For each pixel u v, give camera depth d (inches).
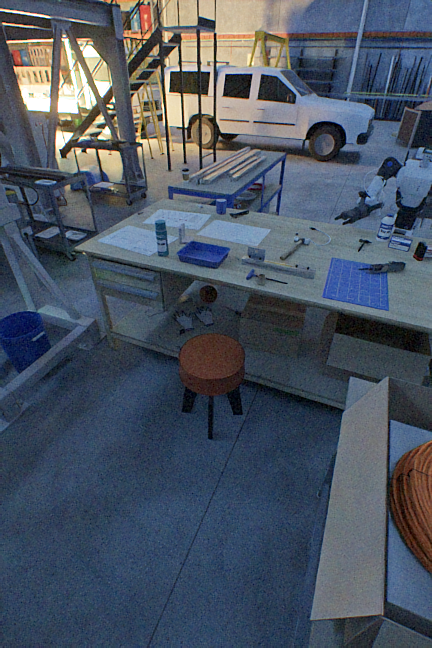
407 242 78.13
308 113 286.98
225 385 66.32
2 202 83.37
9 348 83.79
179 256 72.29
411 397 36.39
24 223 133.40
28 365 88.17
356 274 69.34
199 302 105.95
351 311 59.43
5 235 86.90
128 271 75.38
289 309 86.44
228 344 71.61
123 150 181.75
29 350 85.67
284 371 82.21
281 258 74.07
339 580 25.30
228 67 323.18
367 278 68.06
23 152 159.59
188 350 70.09
